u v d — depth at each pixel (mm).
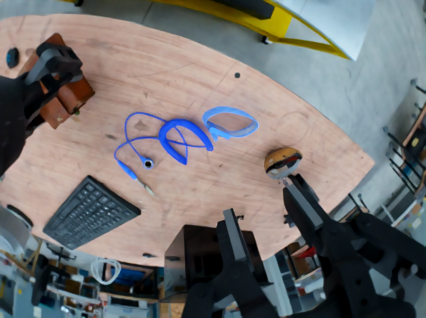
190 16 721
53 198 312
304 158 335
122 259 559
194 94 227
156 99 223
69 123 216
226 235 94
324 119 278
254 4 485
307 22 280
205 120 227
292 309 1663
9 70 122
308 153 327
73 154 251
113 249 495
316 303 3790
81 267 2921
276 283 2009
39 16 97
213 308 64
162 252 530
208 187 347
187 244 379
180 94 224
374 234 53
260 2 479
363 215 63
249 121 265
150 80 205
